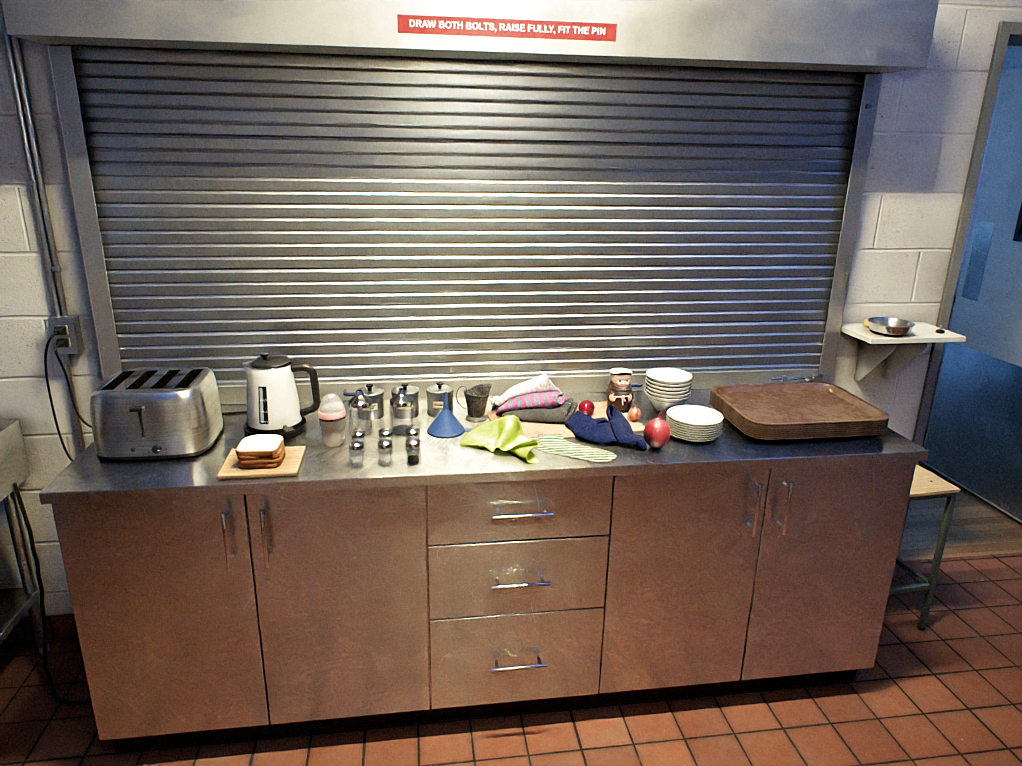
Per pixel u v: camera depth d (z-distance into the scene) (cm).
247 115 209.9
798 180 239.2
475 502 191.3
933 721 224.0
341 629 197.6
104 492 173.8
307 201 219.0
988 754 212.0
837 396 234.0
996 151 350.8
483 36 190.1
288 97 210.1
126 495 174.9
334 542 189.0
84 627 186.3
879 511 211.5
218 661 195.2
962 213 252.8
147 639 190.0
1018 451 342.8
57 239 214.4
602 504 197.2
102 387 188.4
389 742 212.6
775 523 207.5
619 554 203.1
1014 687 238.9
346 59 209.1
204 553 184.7
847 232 244.1
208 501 180.4
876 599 221.8
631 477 195.9
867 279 256.8
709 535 205.4
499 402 226.7
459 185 224.0
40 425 230.8
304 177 216.9
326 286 226.2
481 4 187.6
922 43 207.4
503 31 190.3
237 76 206.4
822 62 204.9
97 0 175.1
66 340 217.7
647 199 233.9
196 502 180.1
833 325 254.3
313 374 206.7
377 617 198.0
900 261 256.4
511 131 222.0
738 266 244.5
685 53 198.8
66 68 196.2
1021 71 382.6
